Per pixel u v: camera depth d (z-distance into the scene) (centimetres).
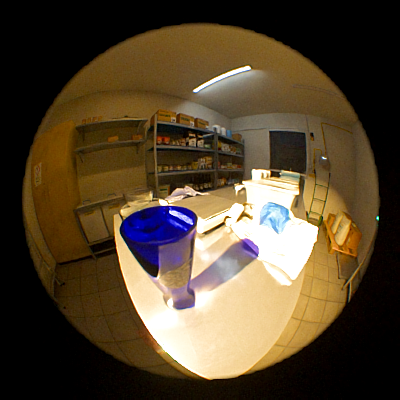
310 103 73.9
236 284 14.3
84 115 62.8
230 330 6.8
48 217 36.6
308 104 81.0
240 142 252.5
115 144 107.1
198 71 84.6
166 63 57.9
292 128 163.1
